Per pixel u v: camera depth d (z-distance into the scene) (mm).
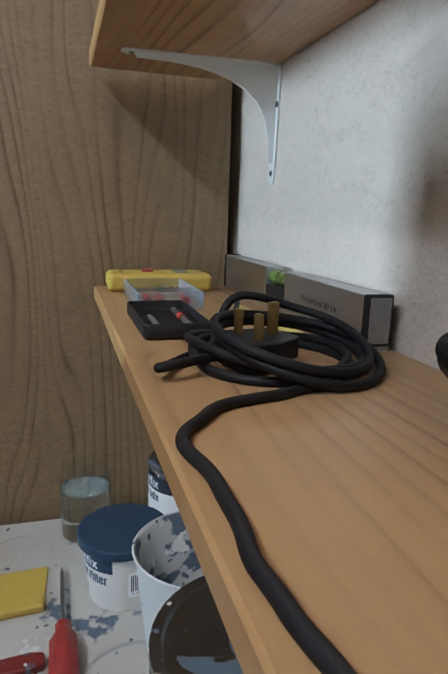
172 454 249
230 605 161
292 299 575
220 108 800
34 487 851
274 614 151
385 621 150
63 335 810
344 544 184
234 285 765
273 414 301
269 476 230
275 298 440
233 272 767
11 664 562
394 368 400
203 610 439
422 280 420
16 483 841
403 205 440
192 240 832
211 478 213
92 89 747
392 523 198
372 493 219
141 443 884
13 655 588
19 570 725
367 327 437
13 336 791
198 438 266
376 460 248
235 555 176
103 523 686
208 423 285
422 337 422
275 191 696
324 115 563
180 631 416
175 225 820
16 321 787
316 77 577
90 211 782
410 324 436
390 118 452
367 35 481
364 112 490
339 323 421
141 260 817
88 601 672
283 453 252
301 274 572
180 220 820
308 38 564
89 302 810
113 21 532
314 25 525
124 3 484
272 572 159
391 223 456
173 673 378
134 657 591
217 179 822
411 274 433
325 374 333
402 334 447
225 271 802
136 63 683
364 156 493
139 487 900
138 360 399
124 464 884
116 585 646
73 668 544
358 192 505
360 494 218
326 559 176
